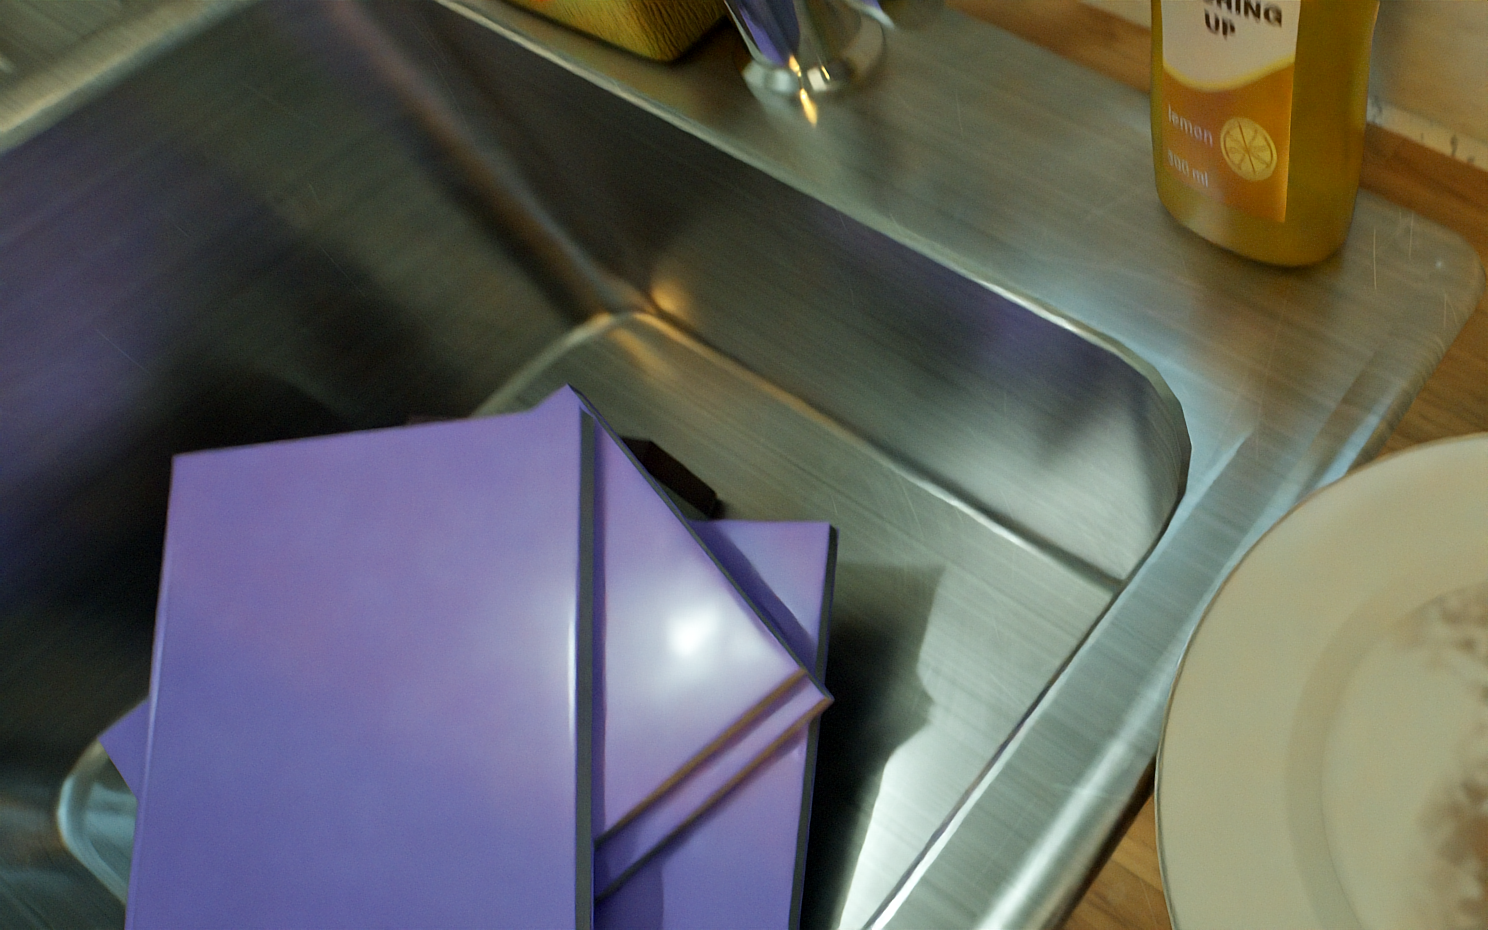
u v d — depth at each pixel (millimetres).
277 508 340
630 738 330
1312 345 251
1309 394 244
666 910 336
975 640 402
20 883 338
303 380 386
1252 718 198
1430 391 247
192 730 323
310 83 344
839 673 396
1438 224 267
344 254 377
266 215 351
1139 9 309
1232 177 236
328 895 312
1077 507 360
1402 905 188
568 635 329
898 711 389
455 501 339
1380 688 208
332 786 319
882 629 404
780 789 344
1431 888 190
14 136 292
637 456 377
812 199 282
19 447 325
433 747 321
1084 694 210
